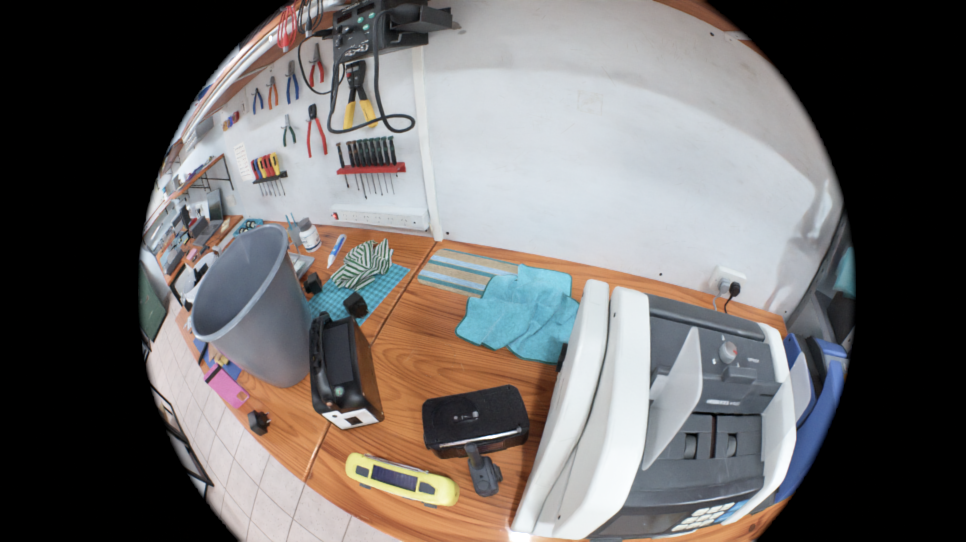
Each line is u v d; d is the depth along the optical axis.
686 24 0.230
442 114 0.569
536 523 0.298
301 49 0.416
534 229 0.738
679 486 0.163
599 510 0.156
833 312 0.343
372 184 0.763
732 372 0.178
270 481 0.855
